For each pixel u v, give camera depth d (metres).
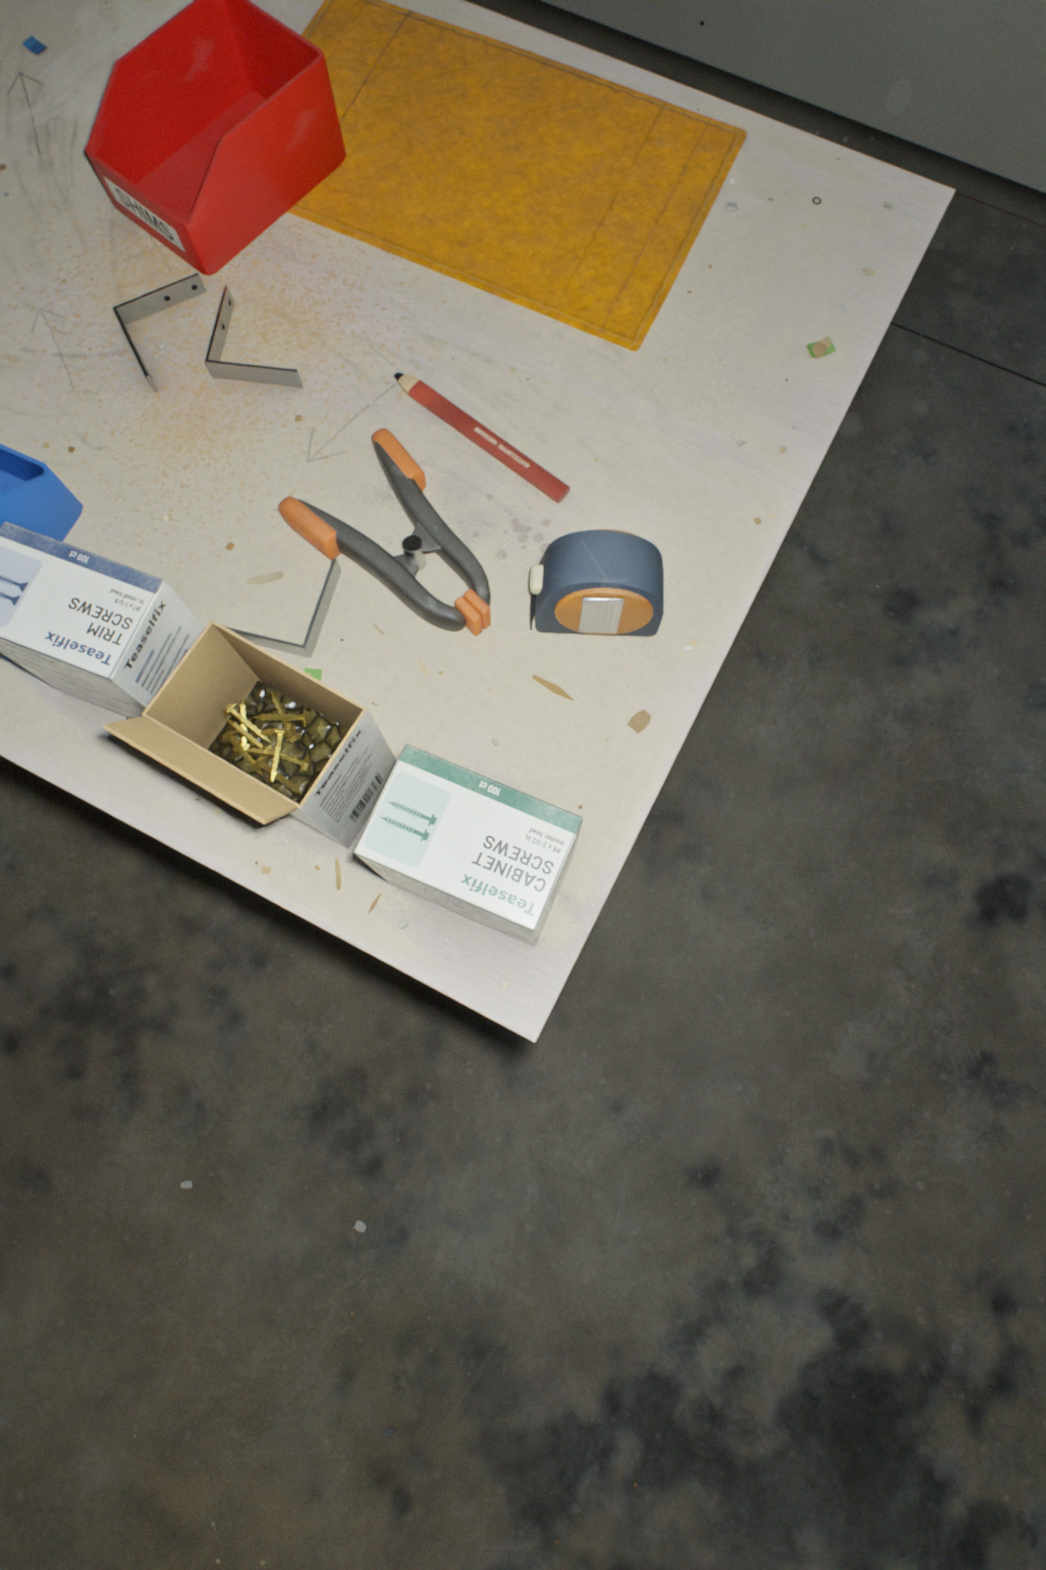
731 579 0.572
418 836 0.415
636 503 0.587
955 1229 1.201
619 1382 1.154
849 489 1.496
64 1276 1.186
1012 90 1.522
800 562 1.460
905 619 1.434
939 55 1.528
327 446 0.597
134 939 1.301
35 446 0.598
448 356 0.616
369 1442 1.137
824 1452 1.134
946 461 1.510
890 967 1.291
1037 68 1.478
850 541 1.470
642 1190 1.214
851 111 1.675
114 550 0.577
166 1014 1.274
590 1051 1.261
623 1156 1.225
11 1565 1.102
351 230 0.641
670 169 0.655
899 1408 1.147
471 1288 1.183
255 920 1.309
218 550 0.577
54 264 0.636
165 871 1.327
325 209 0.646
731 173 0.658
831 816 1.350
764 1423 1.142
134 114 0.612
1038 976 1.288
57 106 0.675
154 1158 1.224
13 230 0.644
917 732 1.384
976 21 1.460
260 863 0.524
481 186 0.652
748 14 1.611
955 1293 1.181
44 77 0.682
